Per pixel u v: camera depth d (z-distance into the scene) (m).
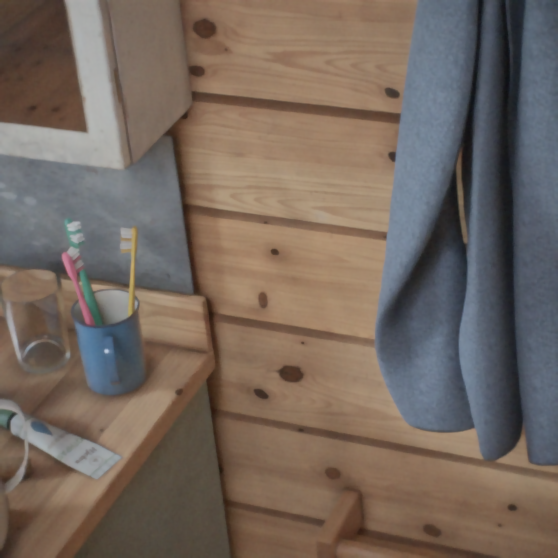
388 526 1.901
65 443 1.693
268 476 1.936
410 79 1.444
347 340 1.780
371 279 1.718
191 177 1.741
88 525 1.614
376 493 1.881
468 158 1.495
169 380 1.789
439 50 1.386
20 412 1.495
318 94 1.621
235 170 1.713
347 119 1.623
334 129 1.635
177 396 1.766
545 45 1.346
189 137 1.714
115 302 1.790
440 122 1.410
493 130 1.413
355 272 1.721
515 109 1.447
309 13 1.575
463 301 1.602
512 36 1.393
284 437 1.891
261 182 1.707
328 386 1.822
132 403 1.759
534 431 1.578
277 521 1.971
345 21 1.564
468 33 1.364
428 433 1.800
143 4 1.556
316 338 1.792
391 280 1.553
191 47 1.652
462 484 1.820
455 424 1.700
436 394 1.673
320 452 1.881
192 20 1.634
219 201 1.743
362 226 1.686
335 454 1.874
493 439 1.587
